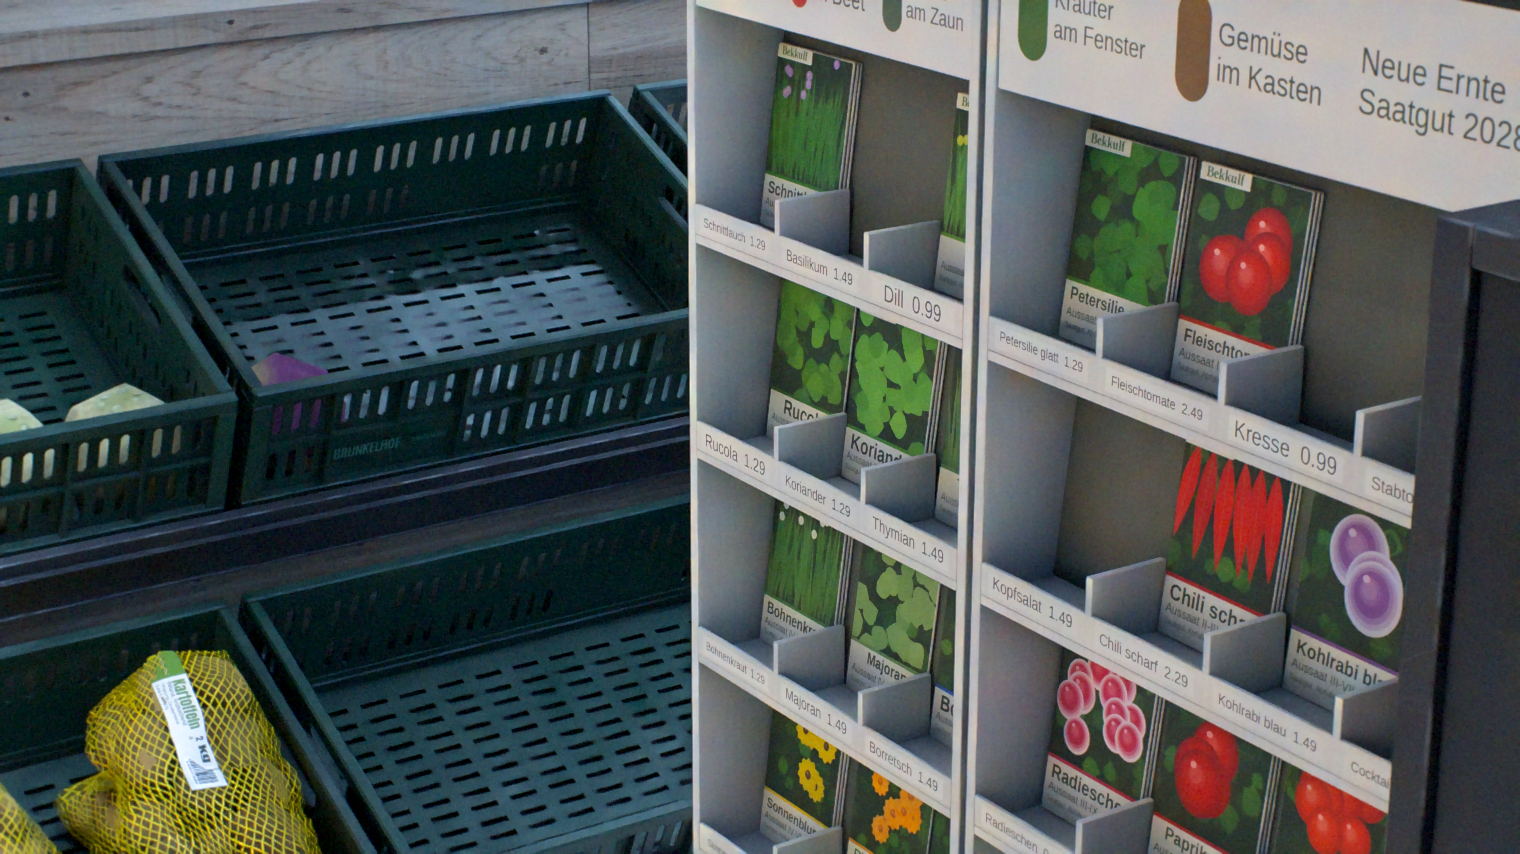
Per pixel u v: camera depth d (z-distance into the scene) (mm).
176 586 2729
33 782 2640
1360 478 1262
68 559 2535
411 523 2747
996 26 1426
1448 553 1117
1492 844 1131
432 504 2745
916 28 1486
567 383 2781
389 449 2705
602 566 2927
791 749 1832
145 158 2808
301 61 2963
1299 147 1258
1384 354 1315
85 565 2546
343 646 2787
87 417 2567
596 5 3147
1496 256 1064
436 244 3069
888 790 1752
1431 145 1191
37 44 2784
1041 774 1593
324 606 2733
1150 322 1414
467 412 2720
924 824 1723
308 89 2976
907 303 1535
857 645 1740
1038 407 1514
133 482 2552
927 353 1627
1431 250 1287
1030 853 1531
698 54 1679
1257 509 1407
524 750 2815
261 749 2559
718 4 1646
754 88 1708
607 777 2811
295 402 2596
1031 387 1507
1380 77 1209
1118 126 1461
